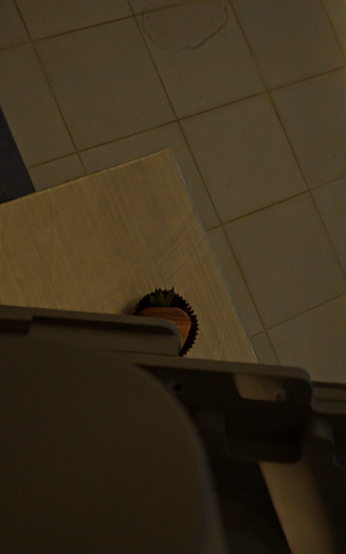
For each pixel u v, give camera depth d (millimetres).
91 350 79
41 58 1487
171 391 158
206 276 637
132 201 625
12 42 1471
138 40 1566
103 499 60
